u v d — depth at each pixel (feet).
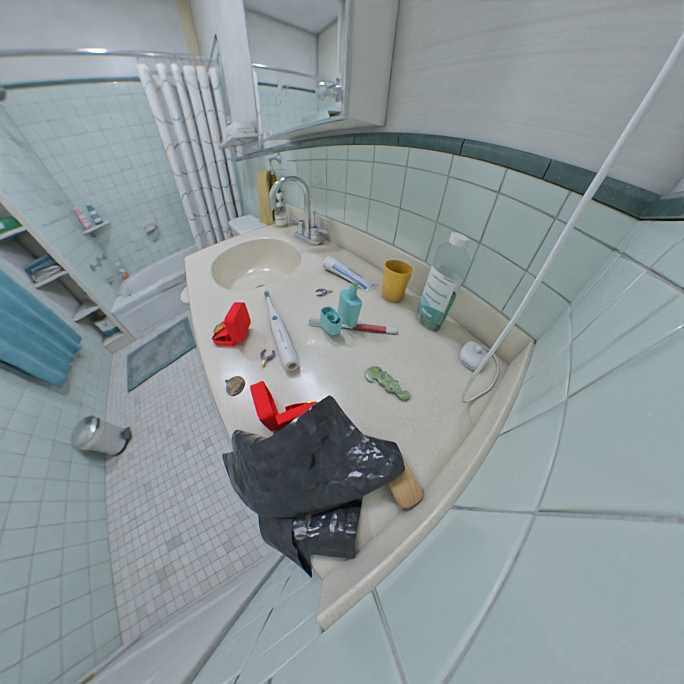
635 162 0.307
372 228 1.797
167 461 2.644
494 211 0.904
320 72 0.729
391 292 1.549
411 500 0.657
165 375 3.862
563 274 0.743
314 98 0.893
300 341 1.320
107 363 3.620
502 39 0.354
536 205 0.694
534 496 0.252
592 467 0.182
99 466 2.098
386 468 0.694
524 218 0.784
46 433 1.456
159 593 1.272
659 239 0.248
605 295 0.429
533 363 0.844
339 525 0.596
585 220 0.540
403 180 1.257
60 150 1.762
